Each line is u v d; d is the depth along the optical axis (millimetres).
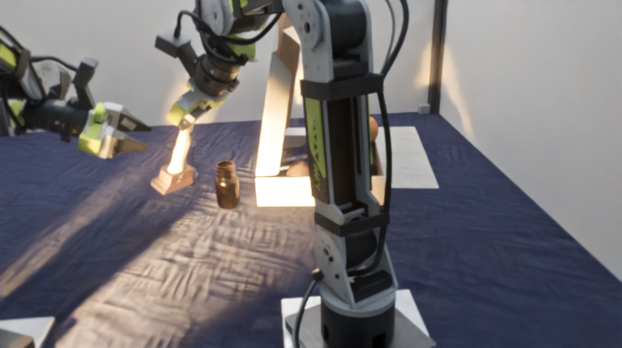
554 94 936
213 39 776
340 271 597
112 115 927
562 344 668
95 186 1153
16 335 674
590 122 837
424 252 873
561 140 922
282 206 1040
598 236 833
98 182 1172
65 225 994
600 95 808
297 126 1490
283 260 863
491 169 1177
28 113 822
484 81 1230
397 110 1580
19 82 776
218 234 947
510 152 1119
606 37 785
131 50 1443
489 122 1216
